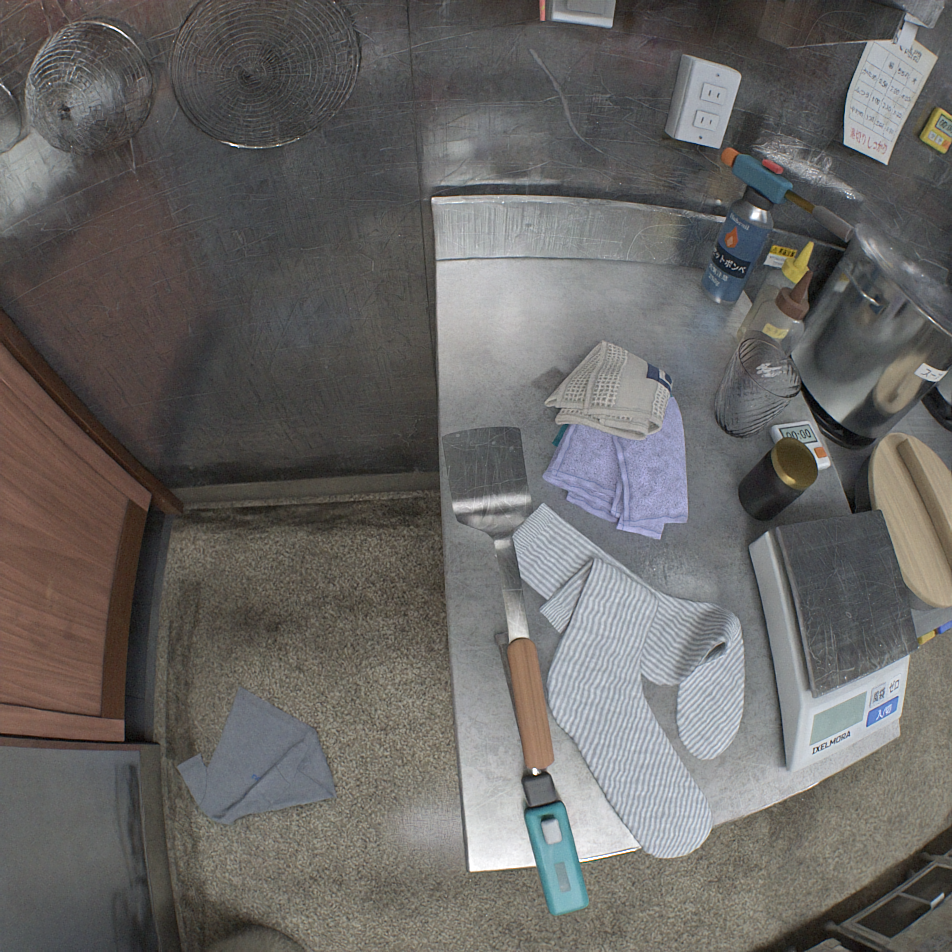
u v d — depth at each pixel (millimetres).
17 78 217
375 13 312
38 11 166
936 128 318
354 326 771
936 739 874
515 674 337
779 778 305
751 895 741
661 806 301
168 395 852
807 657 308
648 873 819
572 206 547
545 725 319
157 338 705
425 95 421
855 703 301
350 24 312
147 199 459
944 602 406
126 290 589
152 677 1029
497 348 536
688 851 284
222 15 267
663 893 783
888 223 522
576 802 311
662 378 453
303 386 897
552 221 570
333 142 463
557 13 303
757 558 394
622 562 414
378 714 1041
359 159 493
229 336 742
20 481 616
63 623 701
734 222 485
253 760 951
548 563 409
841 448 652
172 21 251
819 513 438
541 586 399
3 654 500
